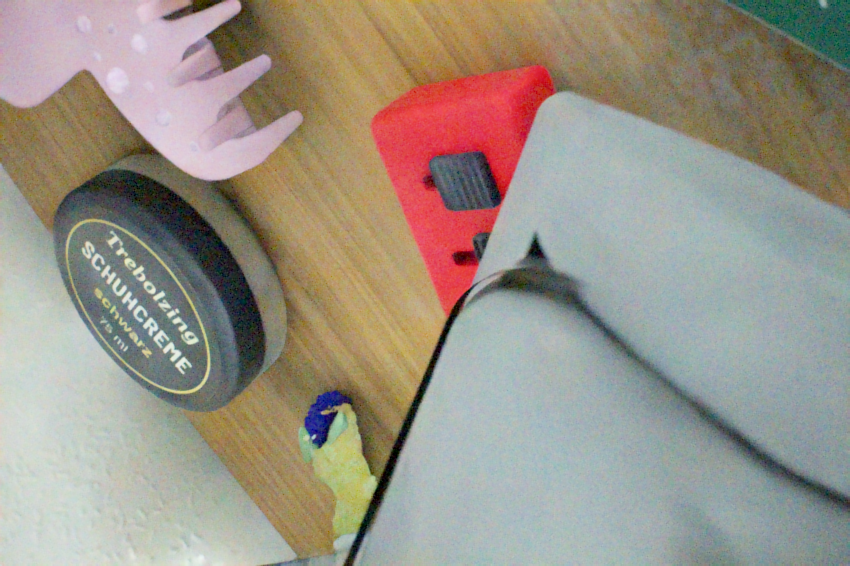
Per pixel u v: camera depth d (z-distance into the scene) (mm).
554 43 189
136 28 211
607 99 189
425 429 68
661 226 65
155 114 221
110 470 344
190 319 267
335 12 216
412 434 74
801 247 60
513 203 104
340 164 240
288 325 287
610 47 183
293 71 233
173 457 360
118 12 211
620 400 59
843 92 160
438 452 62
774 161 175
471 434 59
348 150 236
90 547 331
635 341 65
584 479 51
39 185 329
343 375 284
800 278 55
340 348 279
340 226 252
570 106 96
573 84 192
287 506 345
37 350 341
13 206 352
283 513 350
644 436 55
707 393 59
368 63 218
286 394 307
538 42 191
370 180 237
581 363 62
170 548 348
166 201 261
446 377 67
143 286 273
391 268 249
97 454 343
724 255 59
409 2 203
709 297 60
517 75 189
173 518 353
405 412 277
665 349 63
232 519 367
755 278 57
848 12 136
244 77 219
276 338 281
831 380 53
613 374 62
